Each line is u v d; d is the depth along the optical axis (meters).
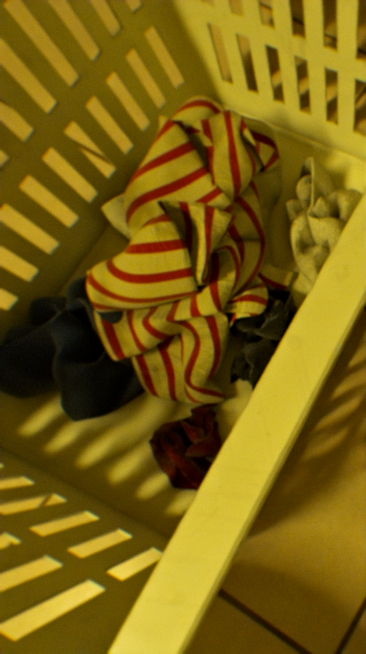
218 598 0.391
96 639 0.236
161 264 0.354
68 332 0.388
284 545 0.403
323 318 0.188
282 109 0.498
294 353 0.184
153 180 0.382
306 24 0.398
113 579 0.296
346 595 0.392
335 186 0.506
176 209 0.367
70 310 0.399
